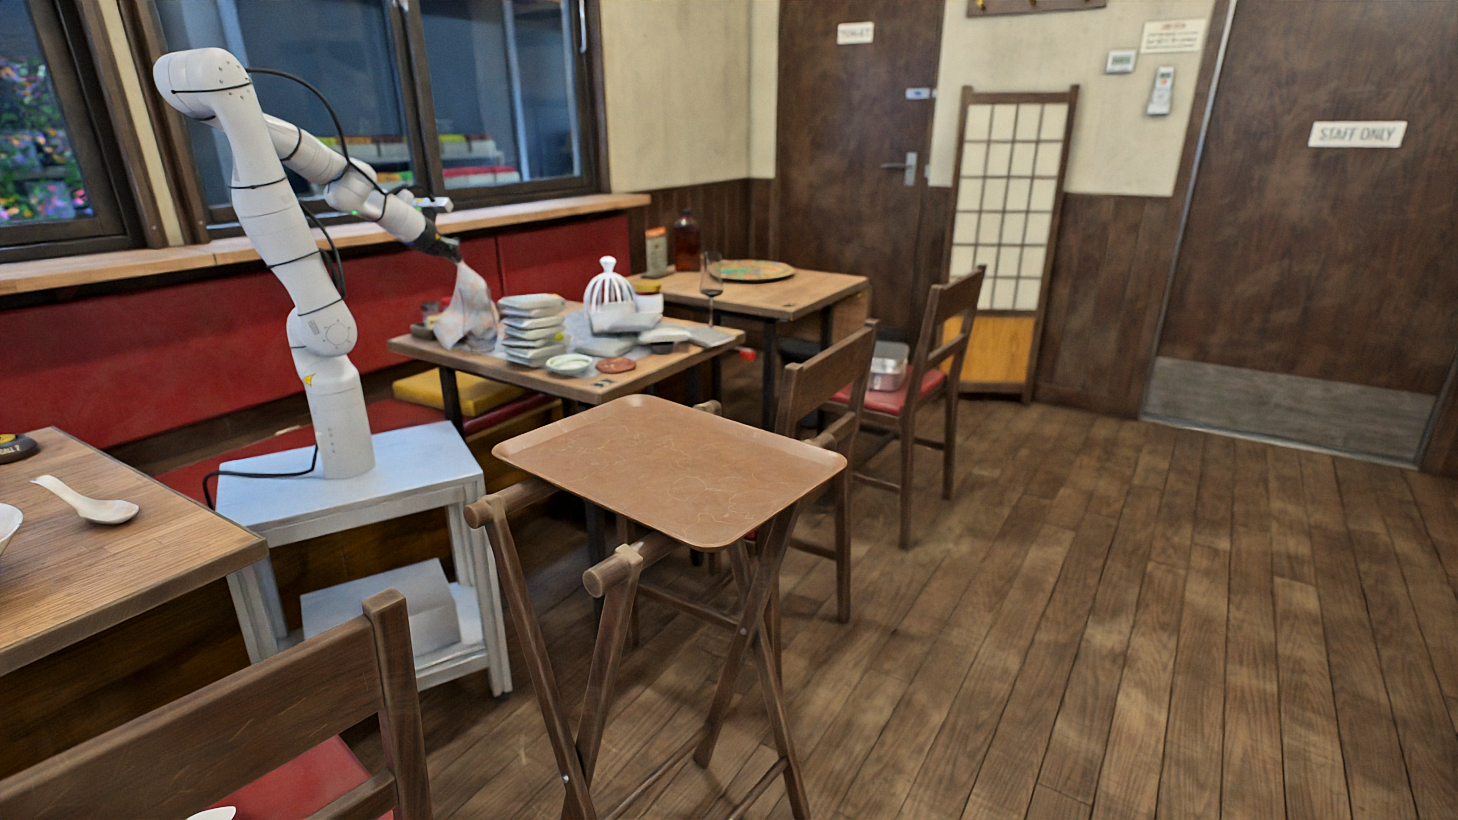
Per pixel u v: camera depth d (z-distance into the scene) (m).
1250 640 1.860
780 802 1.419
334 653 0.660
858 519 2.404
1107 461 2.808
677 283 2.452
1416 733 1.589
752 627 1.271
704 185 3.511
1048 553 2.220
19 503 1.069
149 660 1.504
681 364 1.698
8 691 1.328
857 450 2.898
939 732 1.579
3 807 0.512
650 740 1.558
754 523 0.841
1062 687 1.704
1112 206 2.987
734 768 1.491
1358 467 2.764
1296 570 2.144
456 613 1.594
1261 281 2.853
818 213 3.682
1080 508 2.473
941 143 3.266
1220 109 2.761
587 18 2.747
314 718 0.669
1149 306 3.018
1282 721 1.615
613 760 1.510
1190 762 1.511
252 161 1.187
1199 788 1.454
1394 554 2.224
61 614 0.833
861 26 3.298
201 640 1.578
